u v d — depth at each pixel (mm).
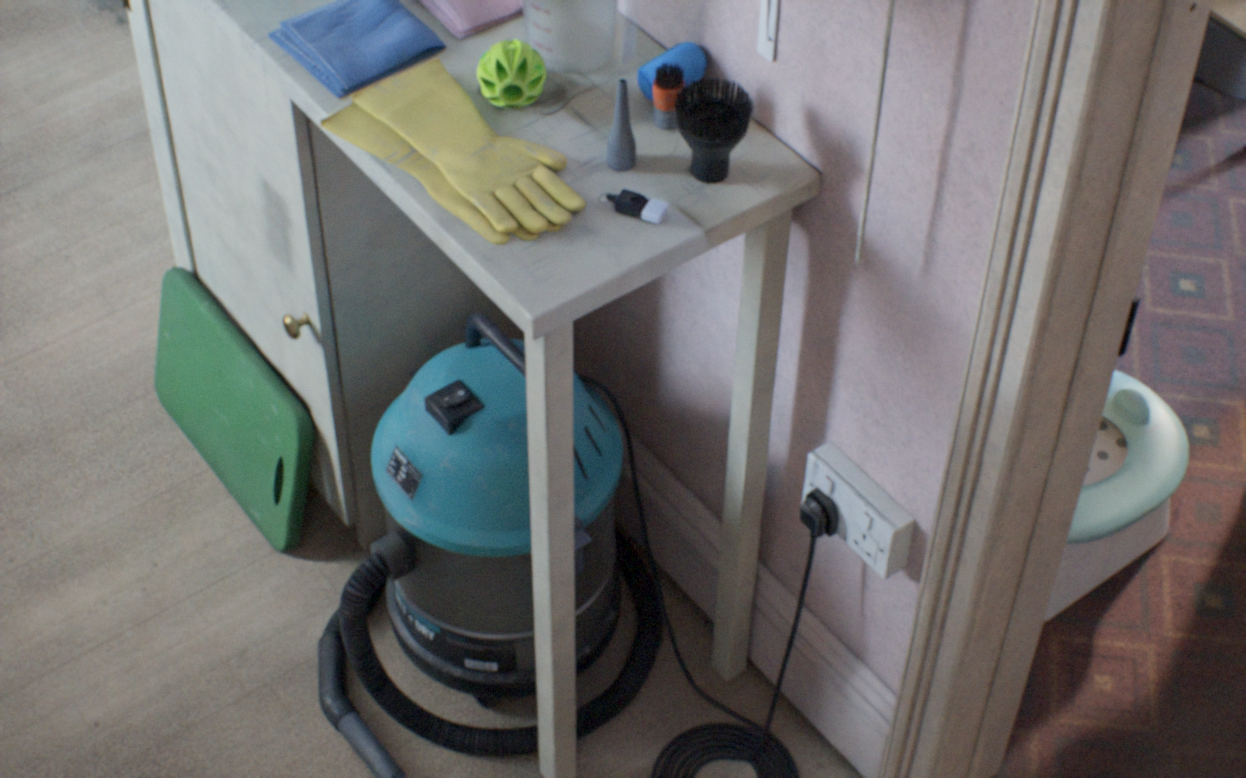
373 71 2134
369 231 2392
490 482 2299
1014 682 2333
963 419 1975
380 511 2751
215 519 2820
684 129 1974
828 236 2085
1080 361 1916
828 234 2084
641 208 1974
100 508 2829
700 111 2017
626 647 2677
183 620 2692
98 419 2951
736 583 2482
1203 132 3482
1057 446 2009
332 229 2348
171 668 2636
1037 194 1746
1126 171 1740
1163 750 2569
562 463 2069
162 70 2554
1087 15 1588
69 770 2517
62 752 2536
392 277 2470
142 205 3293
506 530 2322
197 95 2477
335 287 2414
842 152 1995
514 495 2308
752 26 2027
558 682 2348
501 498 2307
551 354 1940
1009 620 2232
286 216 2366
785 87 2027
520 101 2068
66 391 2990
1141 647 2687
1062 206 1725
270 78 2206
